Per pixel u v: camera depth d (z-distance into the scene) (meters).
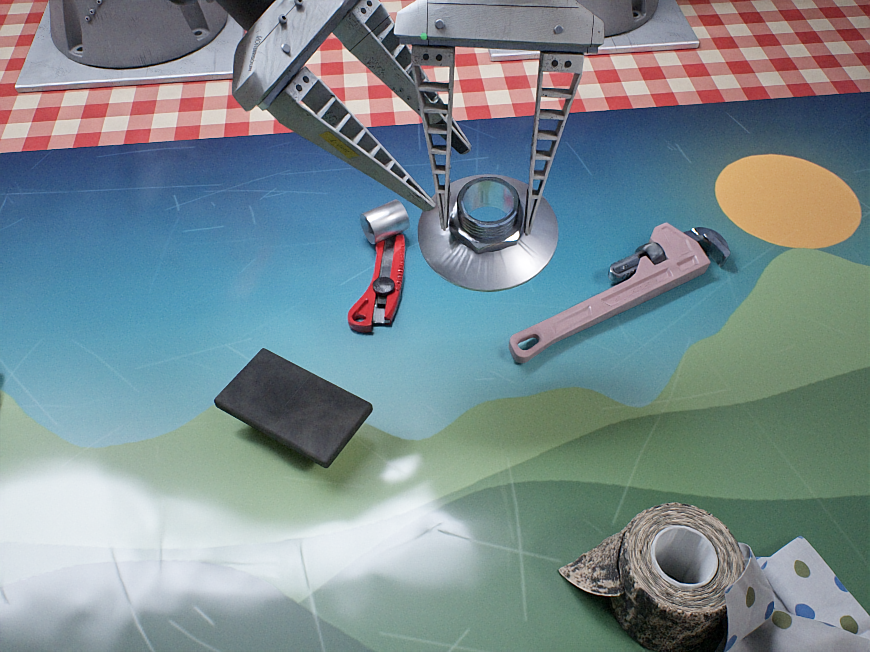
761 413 0.722
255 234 0.873
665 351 0.768
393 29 0.593
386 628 0.602
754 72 1.067
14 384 0.747
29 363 0.762
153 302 0.811
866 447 0.699
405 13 0.539
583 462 0.691
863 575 0.626
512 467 0.688
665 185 0.921
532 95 1.036
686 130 0.987
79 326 0.791
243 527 0.654
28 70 1.059
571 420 0.718
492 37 0.538
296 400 0.685
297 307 0.806
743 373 0.751
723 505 0.665
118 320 0.796
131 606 0.613
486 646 0.593
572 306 0.805
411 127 0.993
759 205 0.899
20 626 0.604
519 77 1.062
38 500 0.671
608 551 0.602
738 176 0.931
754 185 0.920
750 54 1.094
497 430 0.712
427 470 0.687
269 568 0.632
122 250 0.858
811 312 0.798
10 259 0.851
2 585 0.624
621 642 0.594
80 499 0.671
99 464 0.692
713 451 0.697
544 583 0.623
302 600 0.615
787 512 0.660
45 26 1.129
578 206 0.899
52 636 0.599
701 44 1.111
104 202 0.908
